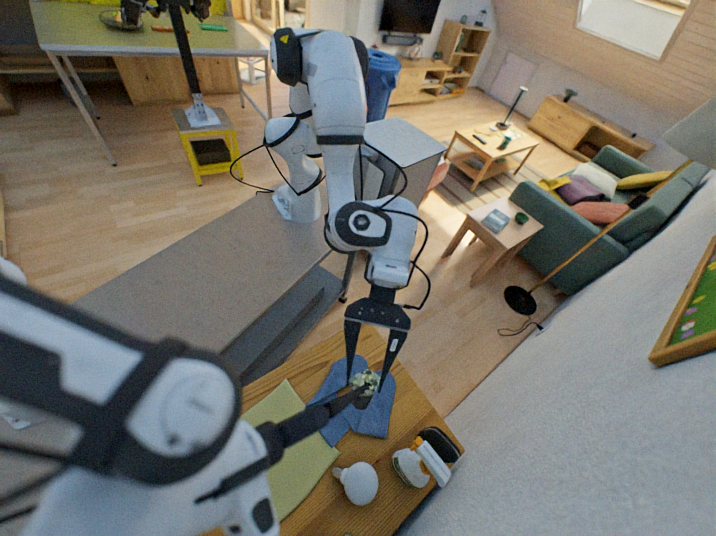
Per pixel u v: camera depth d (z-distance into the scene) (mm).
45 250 1687
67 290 1570
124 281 837
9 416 556
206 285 883
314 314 1550
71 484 223
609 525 298
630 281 1206
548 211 2084
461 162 3156
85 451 173
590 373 672
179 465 200
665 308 689
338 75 490
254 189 2397
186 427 203
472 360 1817
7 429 590
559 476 425
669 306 683
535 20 3995
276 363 1361
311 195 1062
